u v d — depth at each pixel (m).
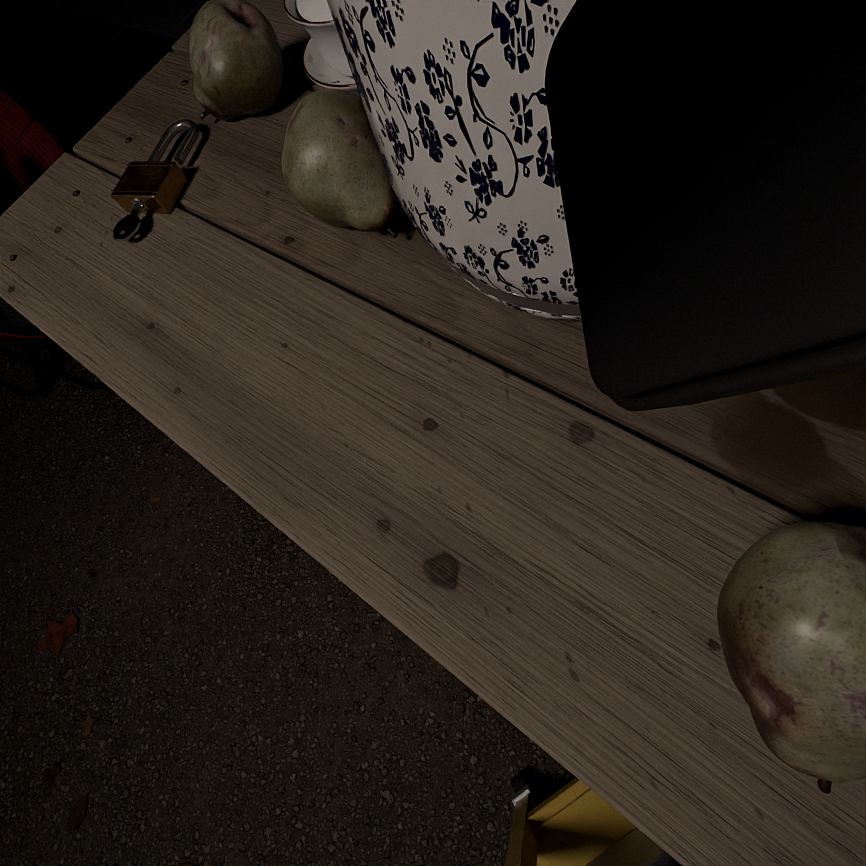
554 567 0.218
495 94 0.141
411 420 0.262
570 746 0.192
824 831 0.166
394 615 0.227
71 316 0.363
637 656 0.198
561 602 0.212
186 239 0.364
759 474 0.211
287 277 0.324
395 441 0.260
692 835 0.174
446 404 0.261
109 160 0.429
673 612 0.200
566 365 0.253
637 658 0.198
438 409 0.261
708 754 0.181
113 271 0.371
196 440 0.292
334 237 0.327
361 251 0.317
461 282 0.288
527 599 0.216
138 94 0.460
